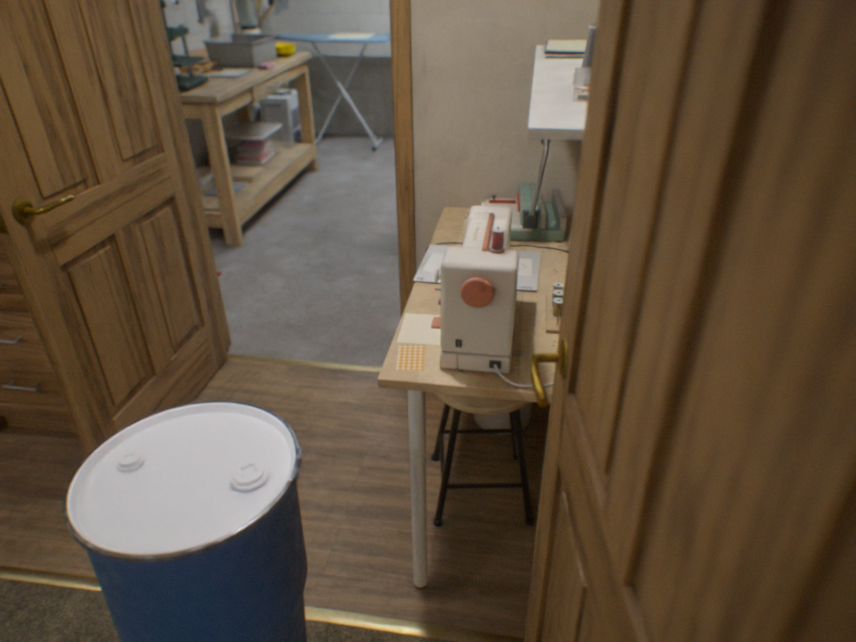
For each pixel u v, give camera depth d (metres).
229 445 1.230
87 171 1.806
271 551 1.135
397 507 1.991
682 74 0.539
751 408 0.408
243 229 3.962
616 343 0.717
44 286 1.677
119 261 1.973
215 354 2.592
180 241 2.288
